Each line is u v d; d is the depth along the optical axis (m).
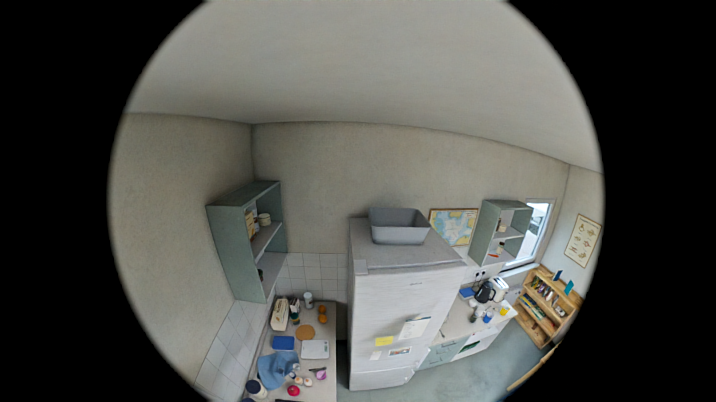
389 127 1.211
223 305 0.757
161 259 0.411
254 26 0.139
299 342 1.170
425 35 0.167
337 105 0.662
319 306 1.527
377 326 0.883
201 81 0.259
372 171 1.300
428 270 0.788
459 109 0.531
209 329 0.588
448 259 0.858
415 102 0.536
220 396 0.428
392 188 1.351
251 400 0.553
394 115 0.833
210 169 0.736
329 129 1.187
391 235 0.972
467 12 0.102
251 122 1.037
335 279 1.578
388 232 0.963
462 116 0.633
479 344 1.599
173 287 0.443
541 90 0.199
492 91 0.299
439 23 0.135
